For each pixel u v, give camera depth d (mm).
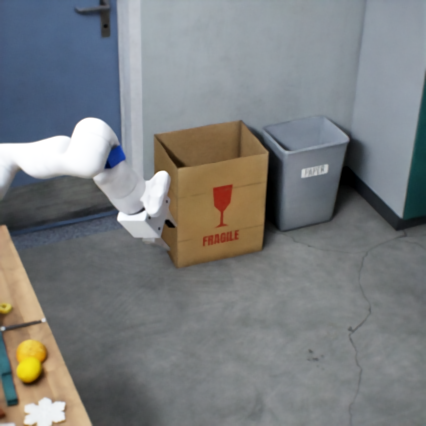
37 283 4032
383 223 4473
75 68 3987
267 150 4302
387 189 4412
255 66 4212
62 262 4157
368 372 3639
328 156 4234
